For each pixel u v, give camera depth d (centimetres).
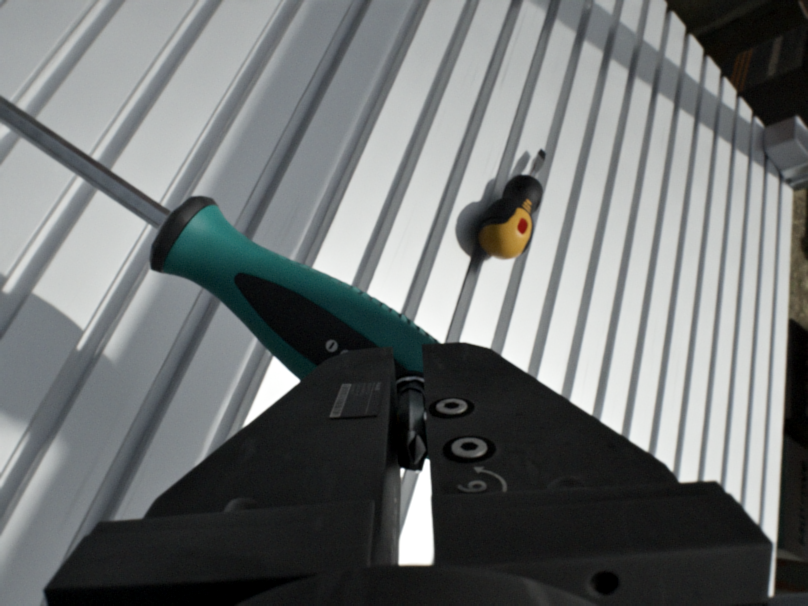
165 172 28.6
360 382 12.7
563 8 50.8
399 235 36.1
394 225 36.0
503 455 9.5
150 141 28.4
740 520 6.5
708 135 62.3
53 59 27.4
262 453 10.2
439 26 41.5
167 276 27.8
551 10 51.0
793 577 78.0
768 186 68.9
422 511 33.5
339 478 9.2
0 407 23.1
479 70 43.1
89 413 24.9
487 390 11.8
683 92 60.8
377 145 36.4
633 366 48.4
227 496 9.1
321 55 35.2
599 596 6.3
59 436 24.1
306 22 35.0
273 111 32.6
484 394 11.6
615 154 52.1
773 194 69.3
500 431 10.2
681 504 6.9
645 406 47.4
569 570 6.2
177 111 29.5
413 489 33.5
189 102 29.9
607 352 46.5
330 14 36.1
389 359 13.8
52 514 23.5
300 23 34.7
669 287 52.5
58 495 23.7
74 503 24.0
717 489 7.1
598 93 52.3
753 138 69.1
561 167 46.6
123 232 27.0
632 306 48.8
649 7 59.9
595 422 10.3
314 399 12.1
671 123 59.4
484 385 12.0
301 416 11.4
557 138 47.1
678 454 49.3
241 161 31.0
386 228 36.2
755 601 6.3
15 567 22.5
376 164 36.1
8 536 22.5
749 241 63.4
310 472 9.5
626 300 48.4
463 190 39.9
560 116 48.3
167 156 28.8
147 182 28.0
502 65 44.7
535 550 6.4
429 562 33.2
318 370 13.5
